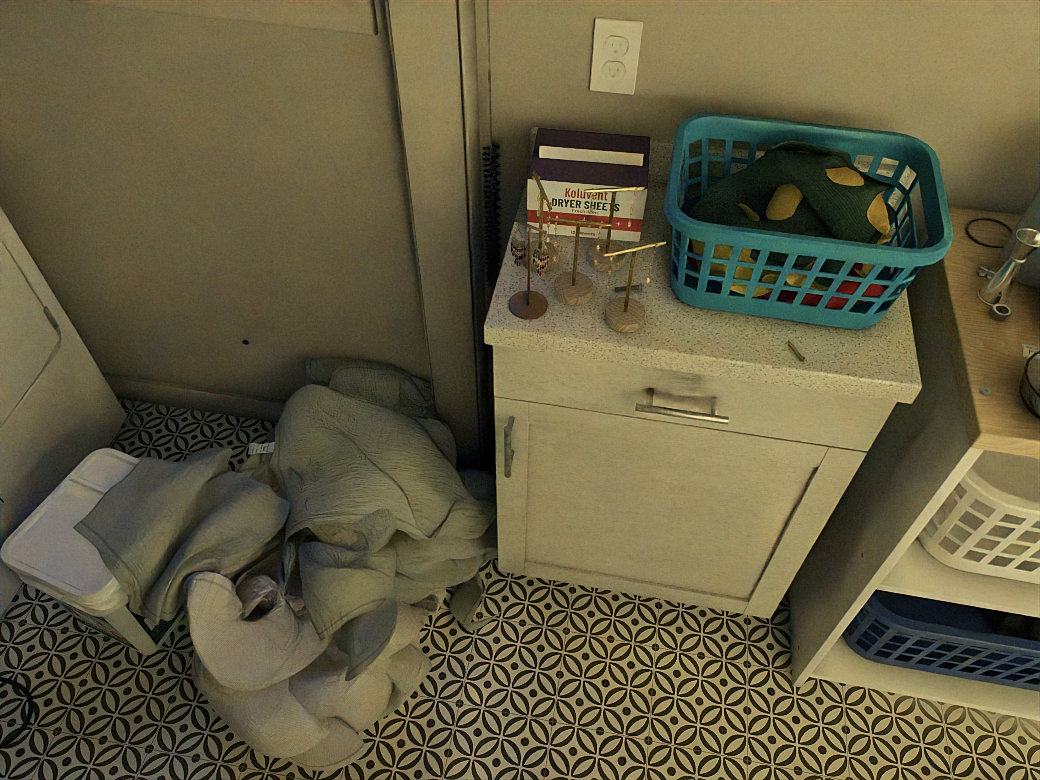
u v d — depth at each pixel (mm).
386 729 1684
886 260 1023
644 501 1492
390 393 1844
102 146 1575
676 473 1407
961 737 1684
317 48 1331
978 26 1126
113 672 1757
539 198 1199
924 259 1015
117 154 1583
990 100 1199
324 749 1584
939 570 1396
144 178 1617
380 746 1663
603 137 1287
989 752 1667
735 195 1195
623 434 1338
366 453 1702
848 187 1100
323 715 1579
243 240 1697
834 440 1252
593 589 1881
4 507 1765
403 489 1691
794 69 1214
